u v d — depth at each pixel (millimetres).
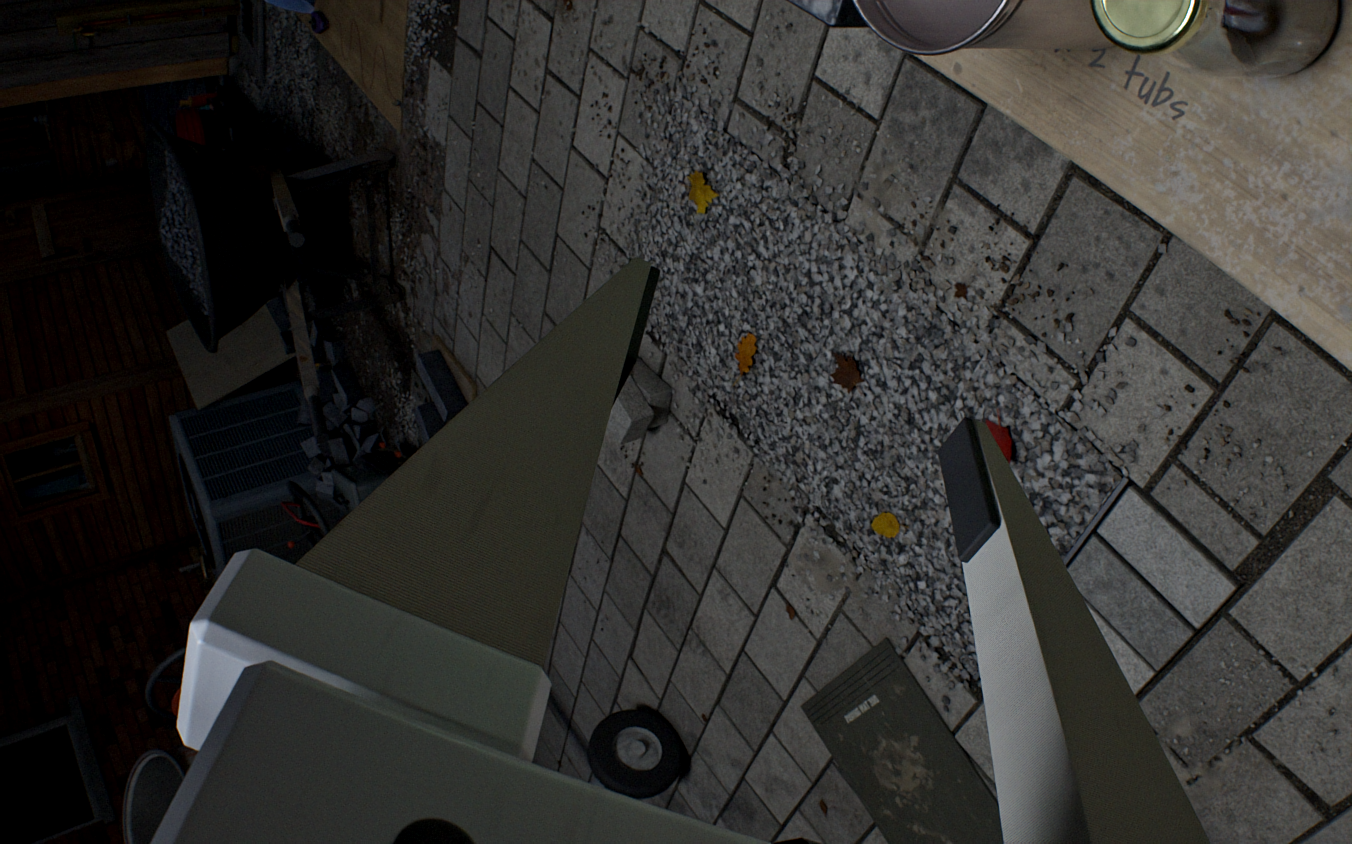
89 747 5031
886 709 1766
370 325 3672
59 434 5037
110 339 5317
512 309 2600
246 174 2893
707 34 1674
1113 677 136
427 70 2673
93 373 5092
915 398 1506
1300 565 1068
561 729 3186
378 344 3647
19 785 5755
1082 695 129
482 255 2670
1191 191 455
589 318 146
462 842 60
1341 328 411
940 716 1660
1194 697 1232
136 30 4054
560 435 120
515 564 100
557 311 2399
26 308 5317
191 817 54
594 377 134
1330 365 985
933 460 1509
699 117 1754
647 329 2080
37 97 4027
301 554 4683
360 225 3470
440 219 2855
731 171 1714
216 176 2749
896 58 1363
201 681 77
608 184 2062
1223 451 1121
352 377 4027
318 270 3220
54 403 4892
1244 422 1089
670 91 1796
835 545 1768
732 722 2261
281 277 3042
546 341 135
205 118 4270
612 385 134
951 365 1432
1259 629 1131
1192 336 1117
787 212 1629
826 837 2063
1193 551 1179
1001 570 152
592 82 2007
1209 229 453
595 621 2719
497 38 2288
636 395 2046
